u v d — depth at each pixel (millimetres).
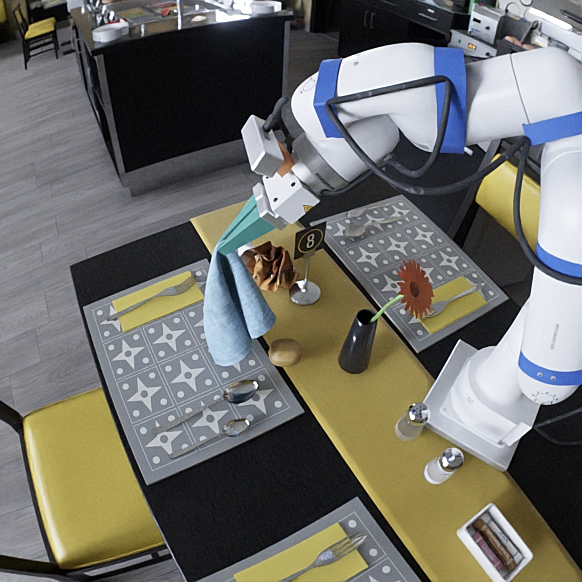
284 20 1826
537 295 320
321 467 590
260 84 2060
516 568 447
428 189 326
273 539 515
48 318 1638
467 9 2549
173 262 850
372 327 613
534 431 623
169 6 2326
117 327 732
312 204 468
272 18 1789
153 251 869
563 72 263
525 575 455
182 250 874
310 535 516
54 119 2908
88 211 2111
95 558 695
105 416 910
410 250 895
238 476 576
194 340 724
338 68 366
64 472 805
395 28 2850
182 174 2269
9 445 1244
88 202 2163
